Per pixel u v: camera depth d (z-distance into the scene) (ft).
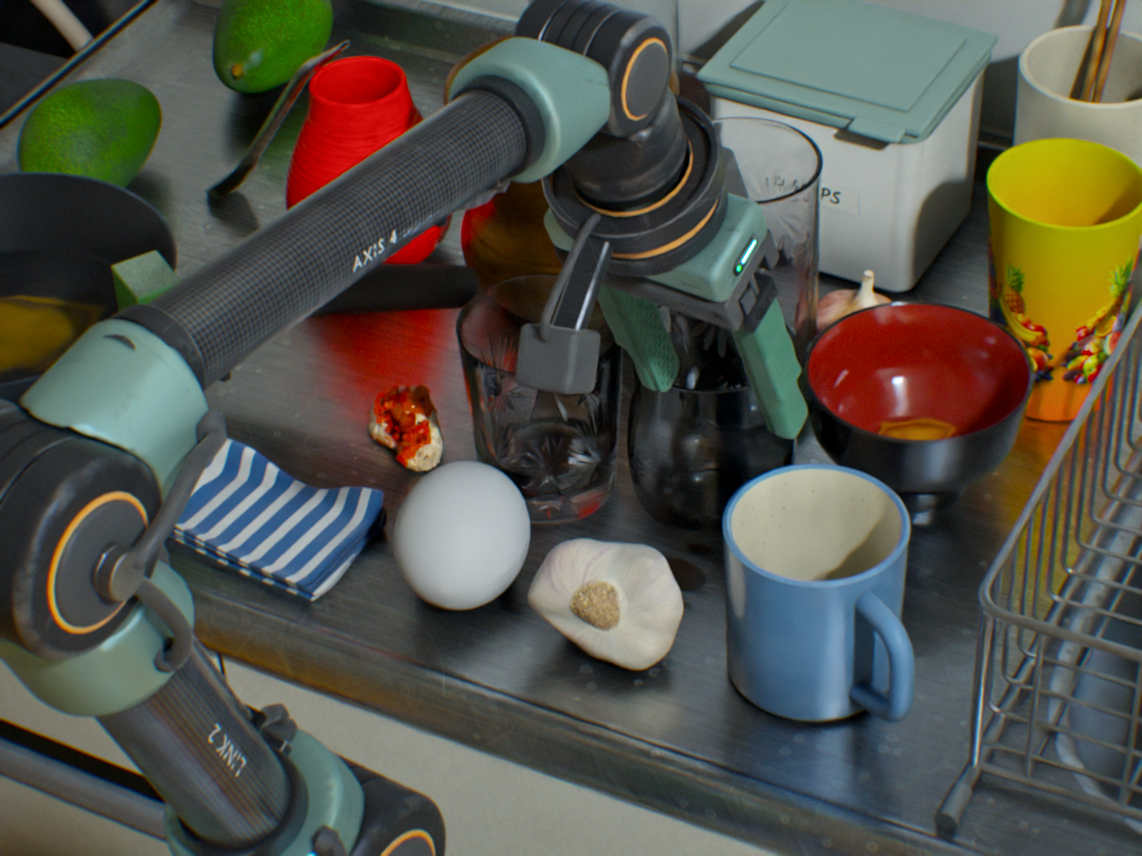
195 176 5.080
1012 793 3.733
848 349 4.309
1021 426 4.136
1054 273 4.193
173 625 2.511
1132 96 4.569
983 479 4.288
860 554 3.943
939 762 3.789
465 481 4.010
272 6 5.189
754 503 3.875
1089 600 4.050
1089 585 4.076
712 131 3.301
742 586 3.753
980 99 4.719
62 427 2.465
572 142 3.005
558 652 4.001
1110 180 4.330
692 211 3.254
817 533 3.953
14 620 2.370
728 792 3.740
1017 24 4.779
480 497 3.991
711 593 4.095
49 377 2.506
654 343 3.741
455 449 4.395
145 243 4.756
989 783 3.751
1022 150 4.324
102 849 4.653
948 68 4.591
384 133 4.618
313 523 4.229
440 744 3.996
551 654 3.998
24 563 2.346
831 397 4.300
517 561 4.016
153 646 2.554
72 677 2.521
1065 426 4.388
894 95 4.515
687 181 3.290
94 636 2.462
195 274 2.629
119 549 2.409
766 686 3.835
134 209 4.775
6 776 4.660
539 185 4.368
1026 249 4.190
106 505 2.406
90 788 4.544
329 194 2.761
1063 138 4.385
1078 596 4.057
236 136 5.189
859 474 3.863
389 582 4.139
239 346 2.605
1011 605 3.771
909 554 4.150
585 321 3.256
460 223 4.921
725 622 4.041
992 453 4.086
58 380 2.492
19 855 4.812
